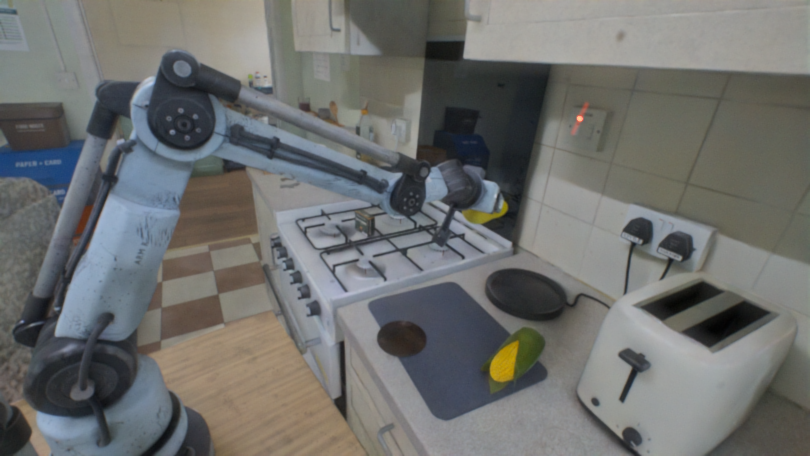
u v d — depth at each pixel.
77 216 0.347
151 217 0.314
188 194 3.795
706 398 0.436
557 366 0.665
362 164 0.423
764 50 0.346
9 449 0.172
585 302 0.847
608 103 0.788
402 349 0.672
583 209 0.885
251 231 3.086
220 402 0.549
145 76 4.032
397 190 0.432
